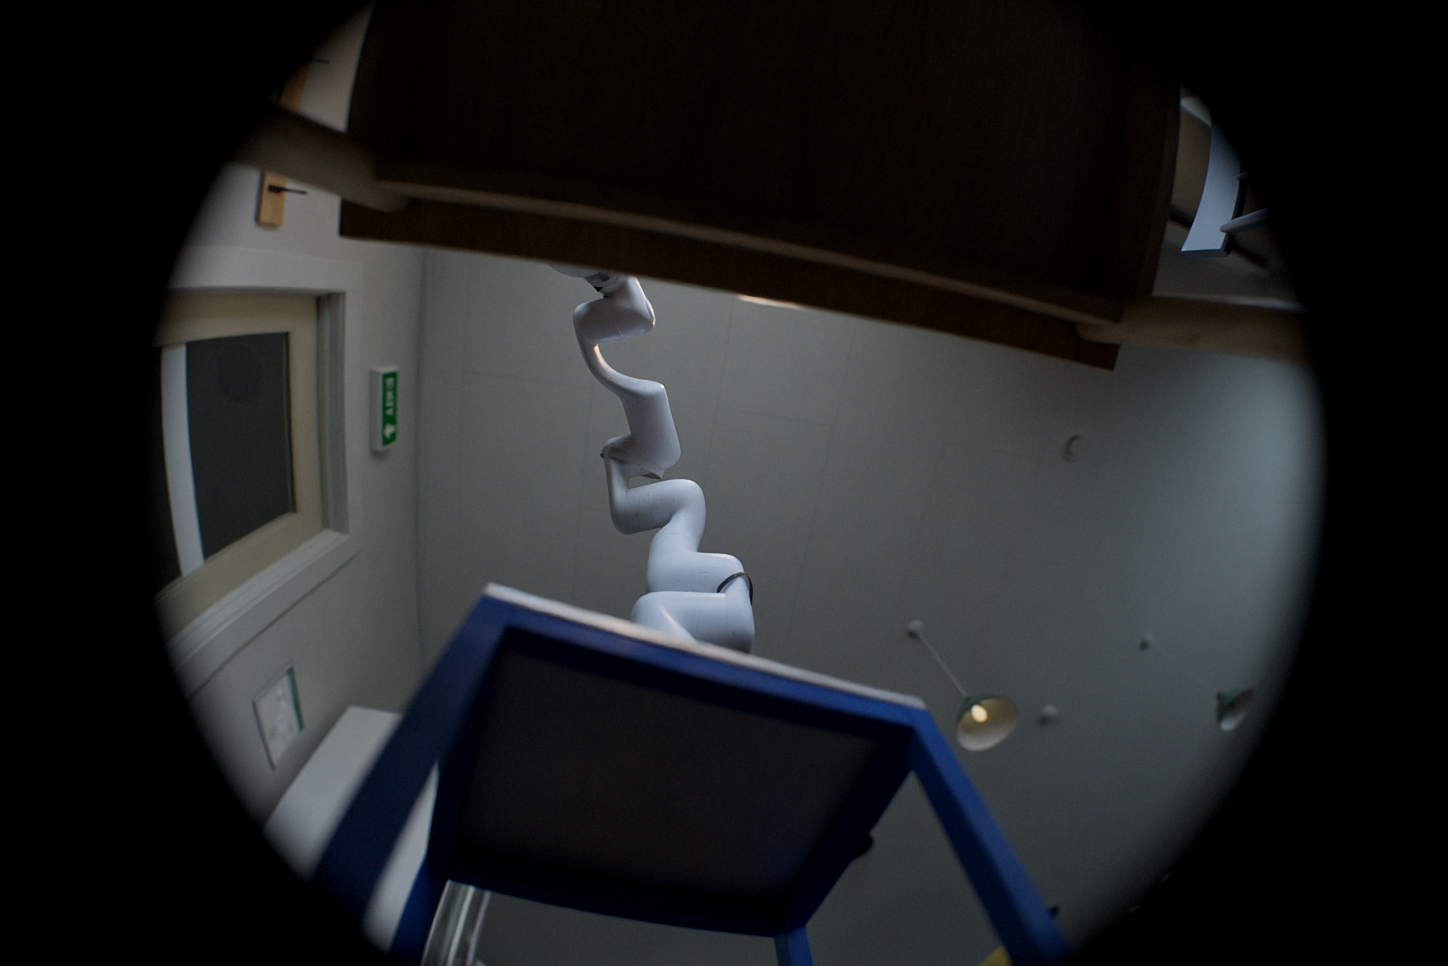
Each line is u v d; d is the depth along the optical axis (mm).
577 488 2550
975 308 501
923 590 2904
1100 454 2782
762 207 457
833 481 2669
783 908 503
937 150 456
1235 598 3227
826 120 441
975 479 2744
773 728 441
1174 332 393
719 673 399
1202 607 3202
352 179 339
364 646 2066
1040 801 3551
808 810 474
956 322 503
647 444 966
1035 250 490
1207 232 597
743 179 449
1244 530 3066
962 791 357
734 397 2499
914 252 418
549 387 2403
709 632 683
